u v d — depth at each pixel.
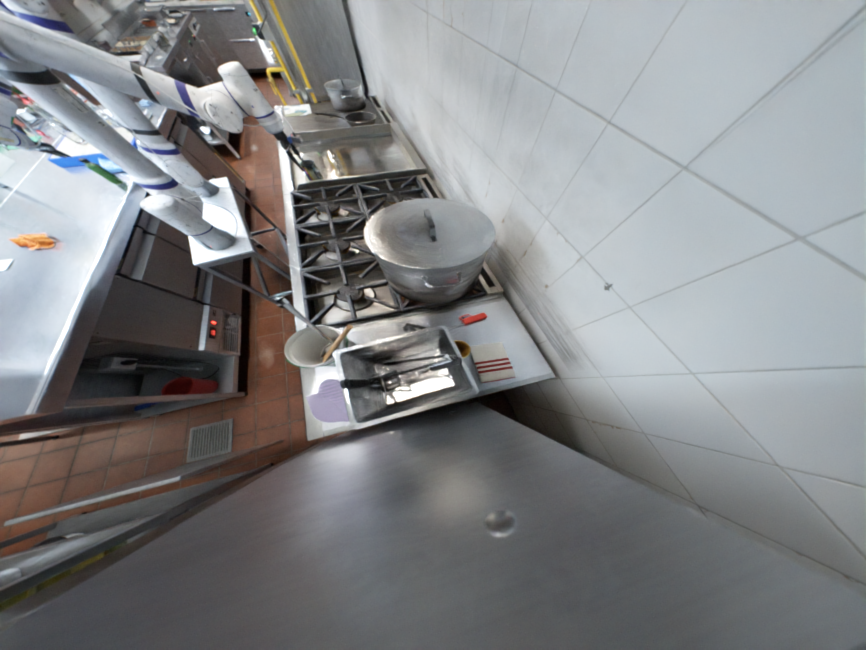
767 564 0.071
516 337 0.723
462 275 0.587
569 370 0.670
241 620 0.099
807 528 0.290
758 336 0.267
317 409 0.610
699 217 0.278
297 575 0.119
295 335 0.573
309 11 1.596
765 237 0.235
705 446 0.374
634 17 0.267
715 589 0.068
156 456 1.295
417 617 0.082
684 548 0.083
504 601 0.080
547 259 0.578
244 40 3.668
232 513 0.236
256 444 1.328
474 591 0.086
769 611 0.060
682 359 0.358
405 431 0.472
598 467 0.152
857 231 0.189
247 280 1.912
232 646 0.088
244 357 1.584
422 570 0.102
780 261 0.232
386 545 0.125
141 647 0.098
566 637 0.065
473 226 0.569
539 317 0.720
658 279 0.348
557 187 0.465
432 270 0.523
